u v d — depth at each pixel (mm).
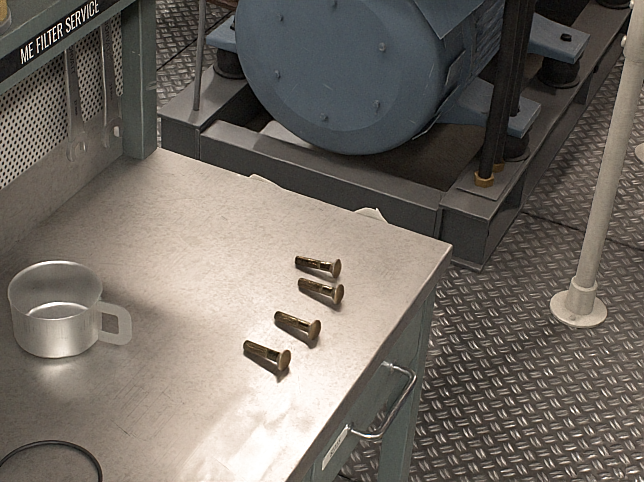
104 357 1379
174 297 1465
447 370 2670
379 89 2830
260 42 2903
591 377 2683
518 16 2758
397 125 2869
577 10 3903
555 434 2543
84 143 1531
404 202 2922
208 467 1264
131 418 1310
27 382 1341
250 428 1310
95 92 1573
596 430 2560
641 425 2579
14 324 1366
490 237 3028
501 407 2594
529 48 3278
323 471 1414
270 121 3327
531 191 3193
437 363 2685
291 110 2965
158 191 1628
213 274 1503
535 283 2921
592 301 2813
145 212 1590
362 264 1537
